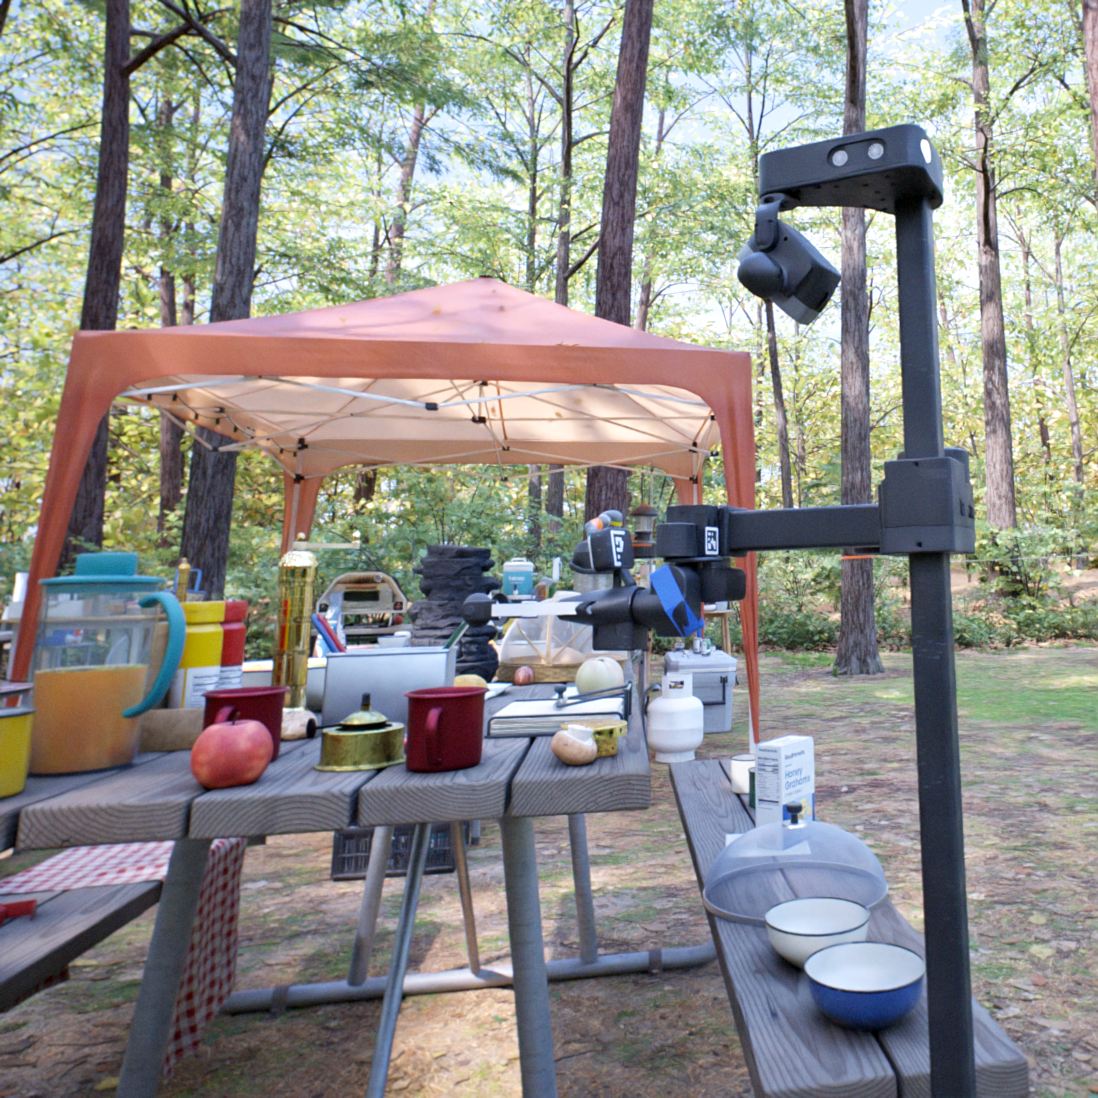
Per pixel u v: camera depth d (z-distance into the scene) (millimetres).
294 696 1375
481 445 7268
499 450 7290
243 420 5985
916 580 957
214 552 9937
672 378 4575
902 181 992
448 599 1808
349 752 1000
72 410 4006
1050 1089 1728
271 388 5655
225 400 5615
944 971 883
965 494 1004
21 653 3774
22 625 3788
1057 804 3913
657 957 2300
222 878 1899
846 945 1159
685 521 1056
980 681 8775
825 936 1193
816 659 11426
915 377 995
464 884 2025
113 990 2253
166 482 24984
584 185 16938
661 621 1007
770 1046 1017
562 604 1037
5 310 22349
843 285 10580
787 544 1052
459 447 7230
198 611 1211
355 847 3098
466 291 5719
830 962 1144
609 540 1040
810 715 6743
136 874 1693
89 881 1661
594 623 1033
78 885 1637
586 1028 2002
